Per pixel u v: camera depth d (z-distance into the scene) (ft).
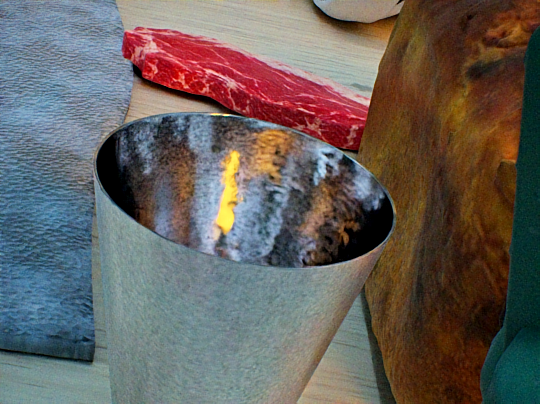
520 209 0.202
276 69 1.232
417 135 0.773
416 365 0.690
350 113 1.163
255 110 1.154
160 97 1.184
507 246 0.598
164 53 1.194
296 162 0.536
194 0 1.545
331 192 0.527
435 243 0.673
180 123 0.523
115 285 0.452
